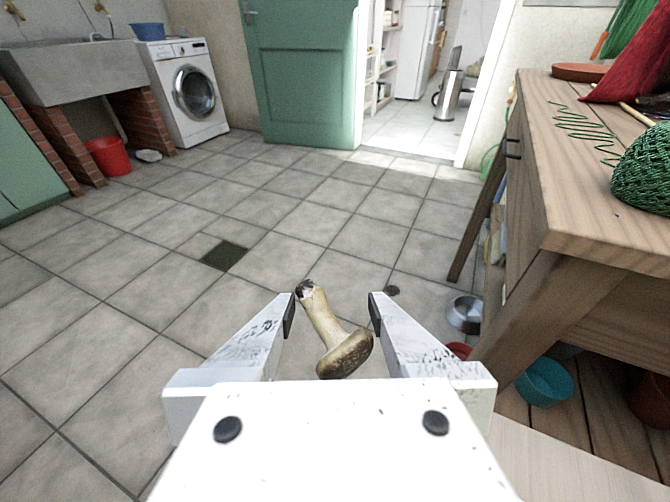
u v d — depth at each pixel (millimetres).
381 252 1522
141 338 1119
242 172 2265
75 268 1421
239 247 1555
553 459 196
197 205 1883
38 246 1553
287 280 1363
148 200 1932
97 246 1555
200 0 2392
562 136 362
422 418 59
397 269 1424
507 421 214
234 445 54
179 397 80
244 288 1323
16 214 1730
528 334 308
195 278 1371
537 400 496
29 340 1108
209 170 2294
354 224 1719
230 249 1537
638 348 273
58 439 851
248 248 1549
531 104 487
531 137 362
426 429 57
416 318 1197
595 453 456
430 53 3866
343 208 1858
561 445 202
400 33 3536
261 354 101
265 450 53
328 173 2255
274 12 2026
